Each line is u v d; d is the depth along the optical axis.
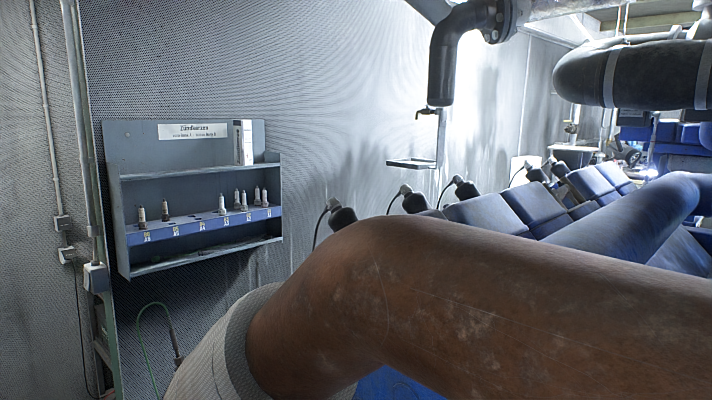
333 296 0.298
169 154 1.262
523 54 2.836
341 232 0.330
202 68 1.295
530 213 0.938
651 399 0.170
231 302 1.510
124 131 1.164
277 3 1.443
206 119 1.331
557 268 0.221
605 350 0.185
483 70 2.497
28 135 2.131
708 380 0.162
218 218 1.307
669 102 1.087
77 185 2.321
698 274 1.279
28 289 2.239
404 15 1.917
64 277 2.349
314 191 1.705
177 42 1.230
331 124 1.710
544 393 0.198
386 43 1.863
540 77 3.095
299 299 0.330
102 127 1.124
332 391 0.376
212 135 1.349
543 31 2.871
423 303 0.247
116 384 1.339
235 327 0.418
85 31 1.066
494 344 0.215
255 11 1.390
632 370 0.177
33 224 2.208
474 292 0.231
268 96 1.478
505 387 0.211
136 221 1.226
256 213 1.404
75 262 2.376
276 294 0.386
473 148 2.566
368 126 1.869
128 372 1.288
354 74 1.756
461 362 0.227
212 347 0.436
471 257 0.247
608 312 0.192
